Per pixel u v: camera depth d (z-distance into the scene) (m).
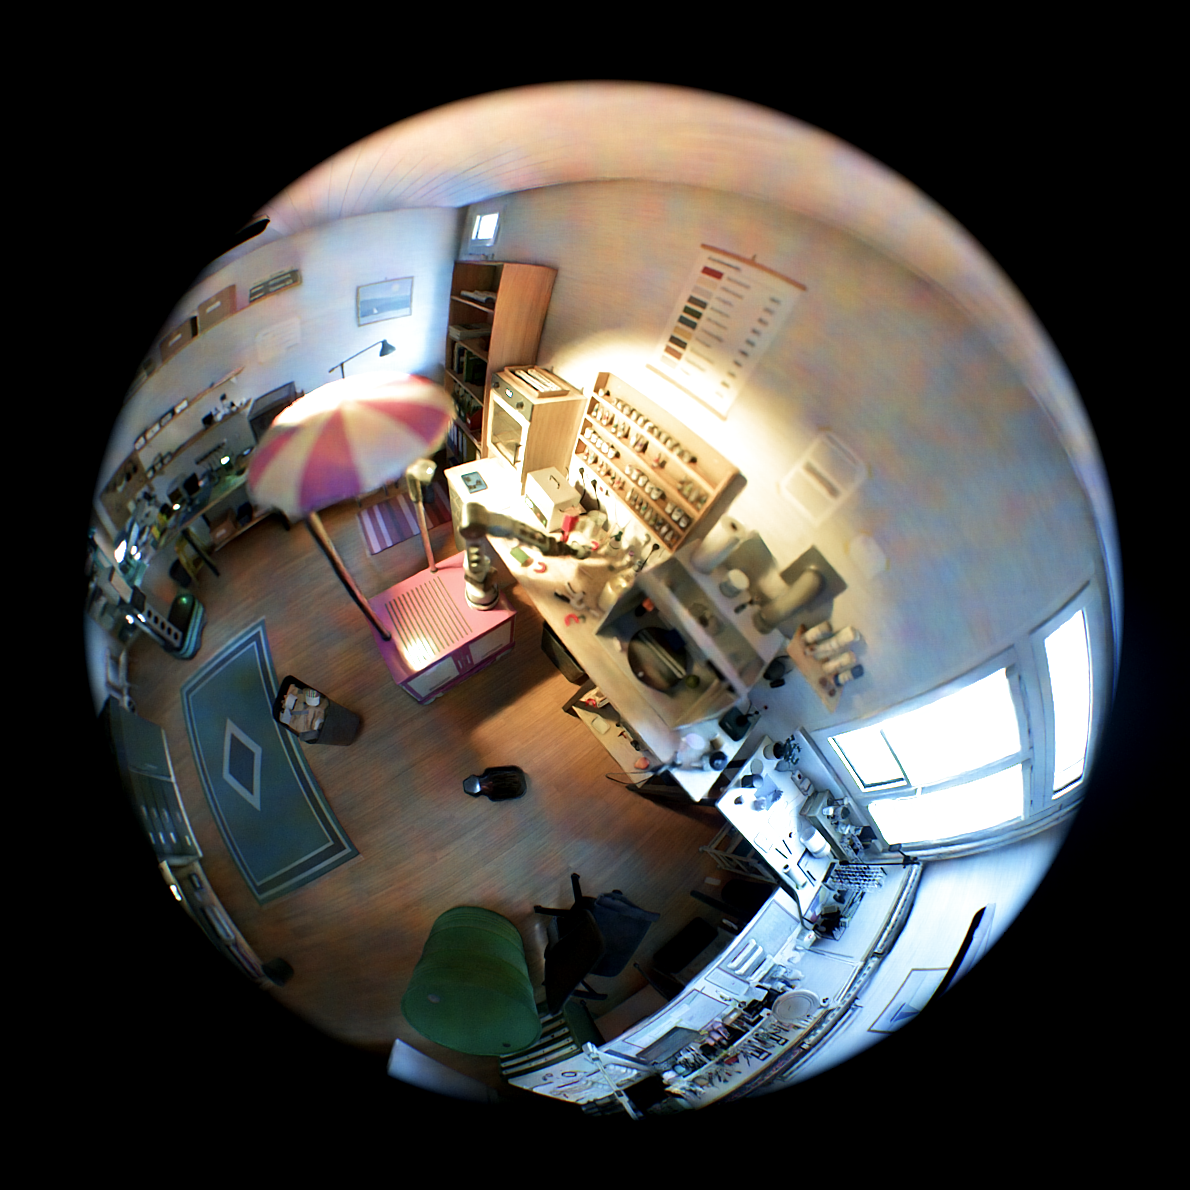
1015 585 0.359
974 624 0.528
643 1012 0.653
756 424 0.906
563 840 1.589
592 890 1.444
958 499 0.474
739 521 1.158
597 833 1.666
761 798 1.255
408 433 0.511
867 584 0.844
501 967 0.666
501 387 1.328
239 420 1.084
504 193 0.681
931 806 0.708
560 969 0.611
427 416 0.553
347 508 2.246
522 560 1.477
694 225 0.536
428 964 0.546
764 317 0.651
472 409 1.848
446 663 1.473
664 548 1.534
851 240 0.252
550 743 1.898
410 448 0.513
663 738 1.270
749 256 0.525
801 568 1.029
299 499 0.387
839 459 0.746
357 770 1.388
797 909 0.999
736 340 0.771
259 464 0.354
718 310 0.738
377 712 1.621
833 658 1.001
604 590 1.429
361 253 0.814
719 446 1.060
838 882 0.982
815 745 1.287
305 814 1.067
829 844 1.175
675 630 1.505
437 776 1.567
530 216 0.840
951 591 0.584
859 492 0.744
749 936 0.888
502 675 2.031
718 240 0.539
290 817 0.996
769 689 1.406
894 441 0.576
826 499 0.844
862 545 0.807
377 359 1.814
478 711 1.860
